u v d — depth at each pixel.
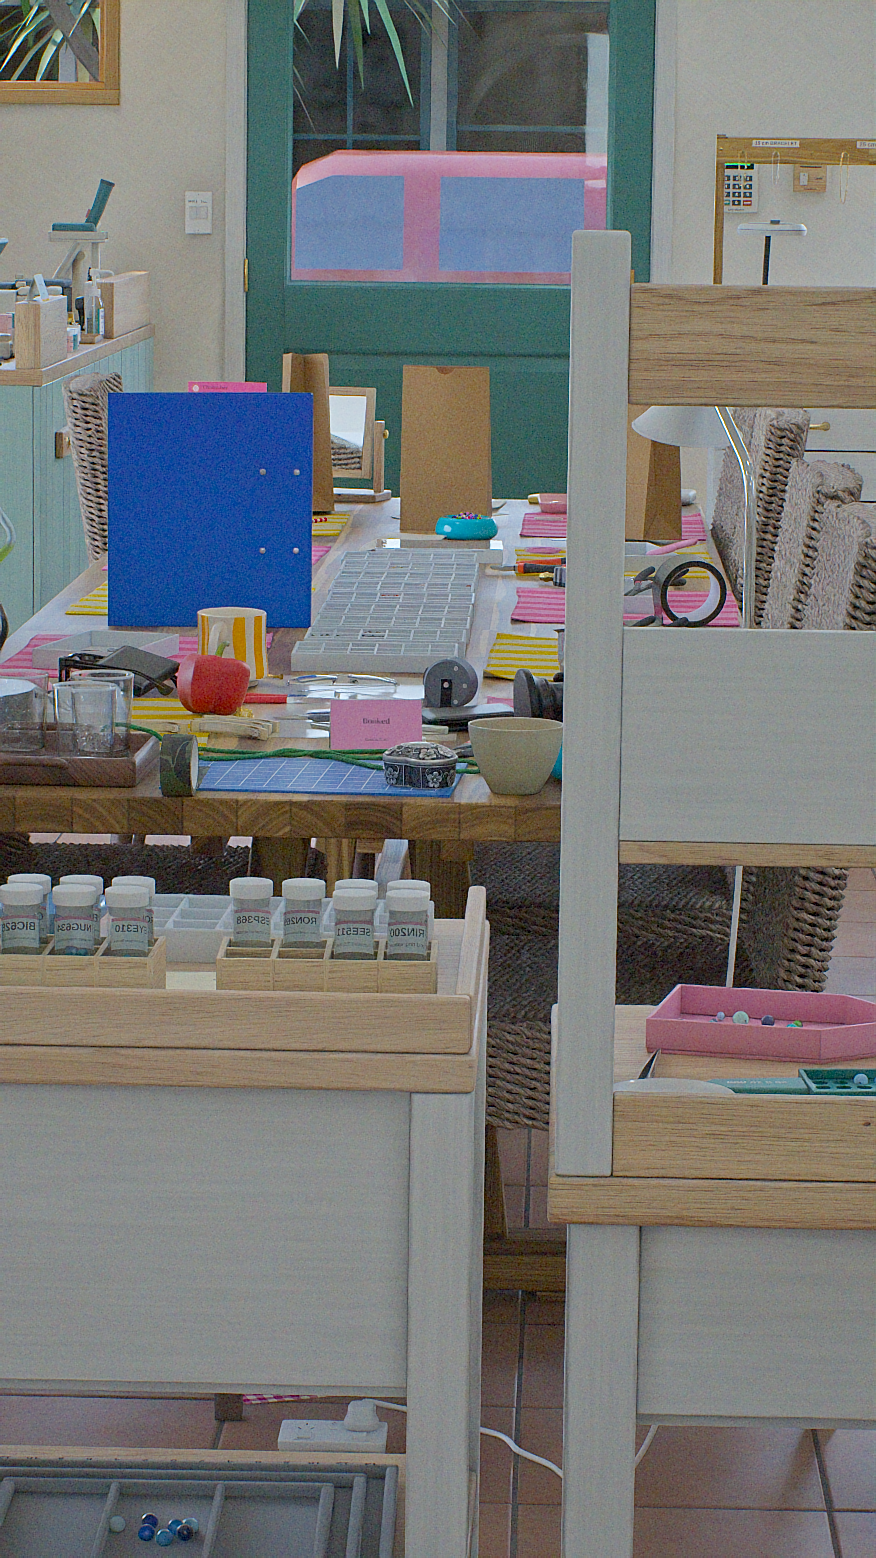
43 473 8.833
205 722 4.538
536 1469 4.363
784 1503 4.264
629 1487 2.460
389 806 4.109
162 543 5.549
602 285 2.334
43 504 8.842
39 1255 2.487
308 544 5.557
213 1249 2.483
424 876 4.927
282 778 4.228
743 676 2.369
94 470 6.885
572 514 2.355
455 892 4.929
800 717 2.371
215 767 4.296
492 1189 4.985
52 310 8.950
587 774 2.379
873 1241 2.443
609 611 2.363
